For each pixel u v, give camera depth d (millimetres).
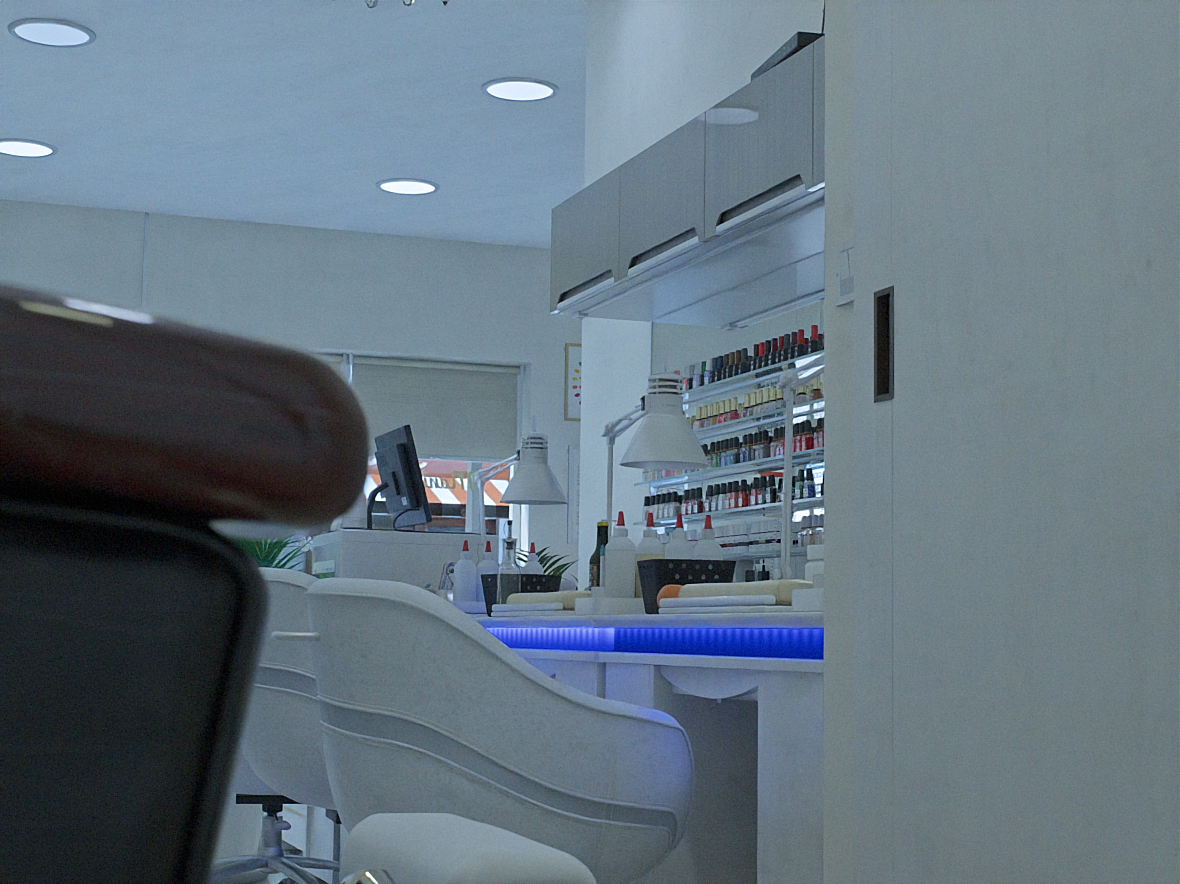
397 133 8335
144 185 9382
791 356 4732
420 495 5513
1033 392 2013
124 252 9928
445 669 2633
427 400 10561
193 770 417
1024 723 1998
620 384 6015
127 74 7510
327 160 8831
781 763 2703
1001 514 2060
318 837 5578
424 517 5523
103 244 9894
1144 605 1815
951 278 2184
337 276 10322
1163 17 1833
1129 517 1844
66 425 391
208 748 422
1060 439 1961
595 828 2662
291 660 3504
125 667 409
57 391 390
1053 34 2011
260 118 8125
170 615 414
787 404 3451
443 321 10512
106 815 405
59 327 393
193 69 7430
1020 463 2029
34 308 393
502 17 6748
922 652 2204
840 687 2499
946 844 2132
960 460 2145
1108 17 1919
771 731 2739
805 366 3366
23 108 8024
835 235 2578
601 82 6327
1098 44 1933
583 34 6925
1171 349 1796
